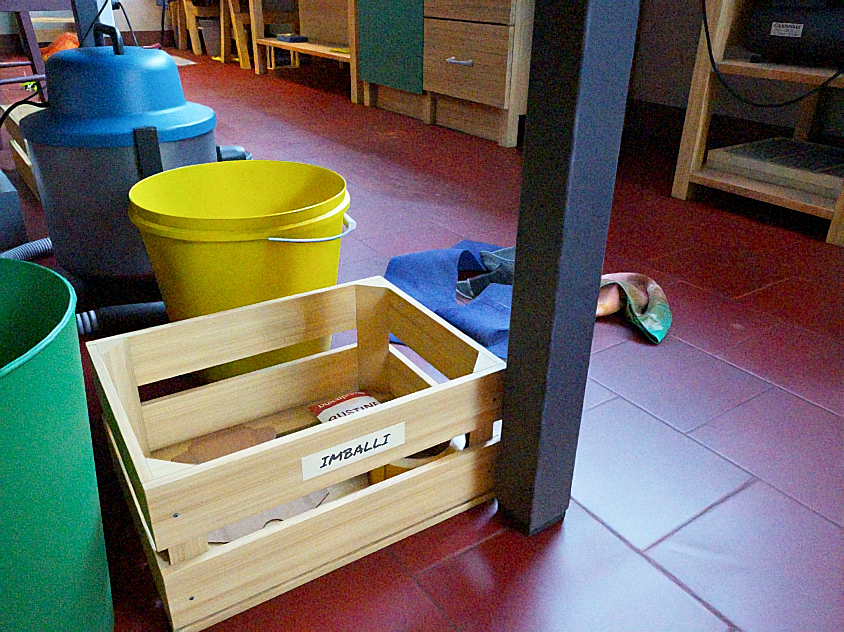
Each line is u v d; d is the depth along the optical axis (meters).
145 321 1.046
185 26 4.712
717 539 0.679
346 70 3.950
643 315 1.100
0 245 1.343
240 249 0.786
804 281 1.270
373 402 0.846
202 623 0.572
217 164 0.987
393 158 2.069
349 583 0.622
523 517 0.670
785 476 0.767
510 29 2.058
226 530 0.663
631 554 0.659
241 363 0.874
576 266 0.556
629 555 0.658
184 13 4.657
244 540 0.568
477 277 1.180
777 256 1.383
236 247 0.784
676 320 1.115
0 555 0.407
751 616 0.597
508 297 1.140
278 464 0.551
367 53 2.744
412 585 0.621
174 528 0.520
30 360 0.391
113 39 1.027
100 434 0.815
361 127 2.481
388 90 2.766
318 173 0.977
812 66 1.532
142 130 1.017
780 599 0.614
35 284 0.512
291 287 0.841
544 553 0.658
